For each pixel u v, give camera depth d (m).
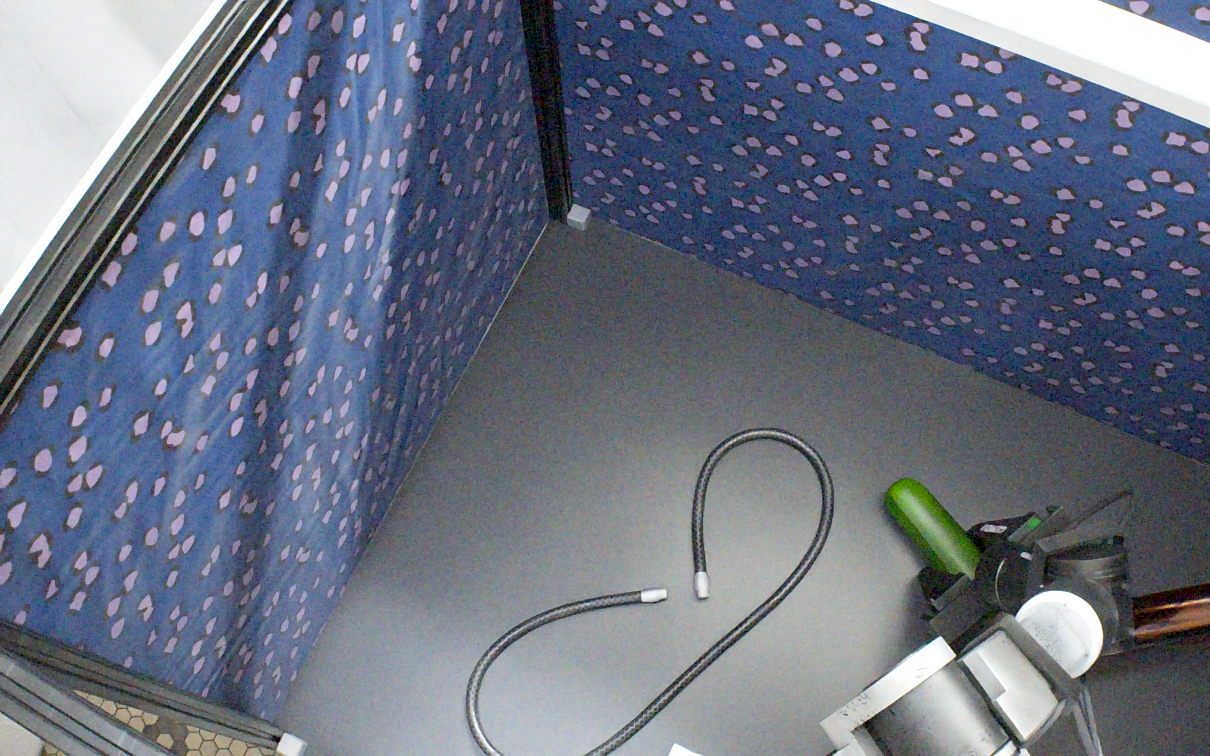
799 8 0.800
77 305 0.507
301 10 0.623
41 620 0.604
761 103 0.916
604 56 0.956
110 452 0.613
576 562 1.065
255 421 0.764
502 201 1.058
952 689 0.604
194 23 1.568
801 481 1.089
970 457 1.092
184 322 0.636
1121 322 0.944
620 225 1.202
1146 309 0.912
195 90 0.534
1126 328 0.948
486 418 1.127
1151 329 0.932
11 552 0.557
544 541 1.074
